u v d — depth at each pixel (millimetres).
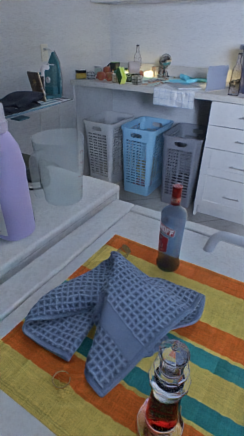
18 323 424
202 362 373
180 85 2086
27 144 2262
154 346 389
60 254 552
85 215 706
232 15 2112
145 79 2371
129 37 2593
